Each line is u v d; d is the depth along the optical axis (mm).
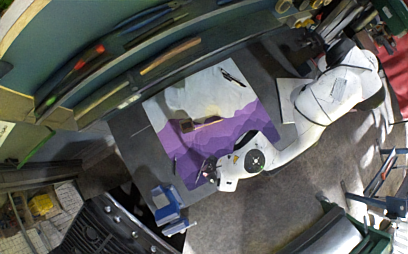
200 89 919
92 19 309
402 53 1069
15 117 368
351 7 1054
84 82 356
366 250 732
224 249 1589
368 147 1757
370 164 1721
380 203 1023
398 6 363
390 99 1878
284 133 891
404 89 1272
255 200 1674
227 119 898
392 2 395
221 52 882
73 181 1578
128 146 874
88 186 1666
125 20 370
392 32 564
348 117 1813
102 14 315
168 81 885
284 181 1702
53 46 290
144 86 589
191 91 917
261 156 427
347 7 1024
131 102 863
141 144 876
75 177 1621
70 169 1473
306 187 1691
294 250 1103
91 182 1674
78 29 306
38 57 277
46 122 545
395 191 1639
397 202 764
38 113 327
